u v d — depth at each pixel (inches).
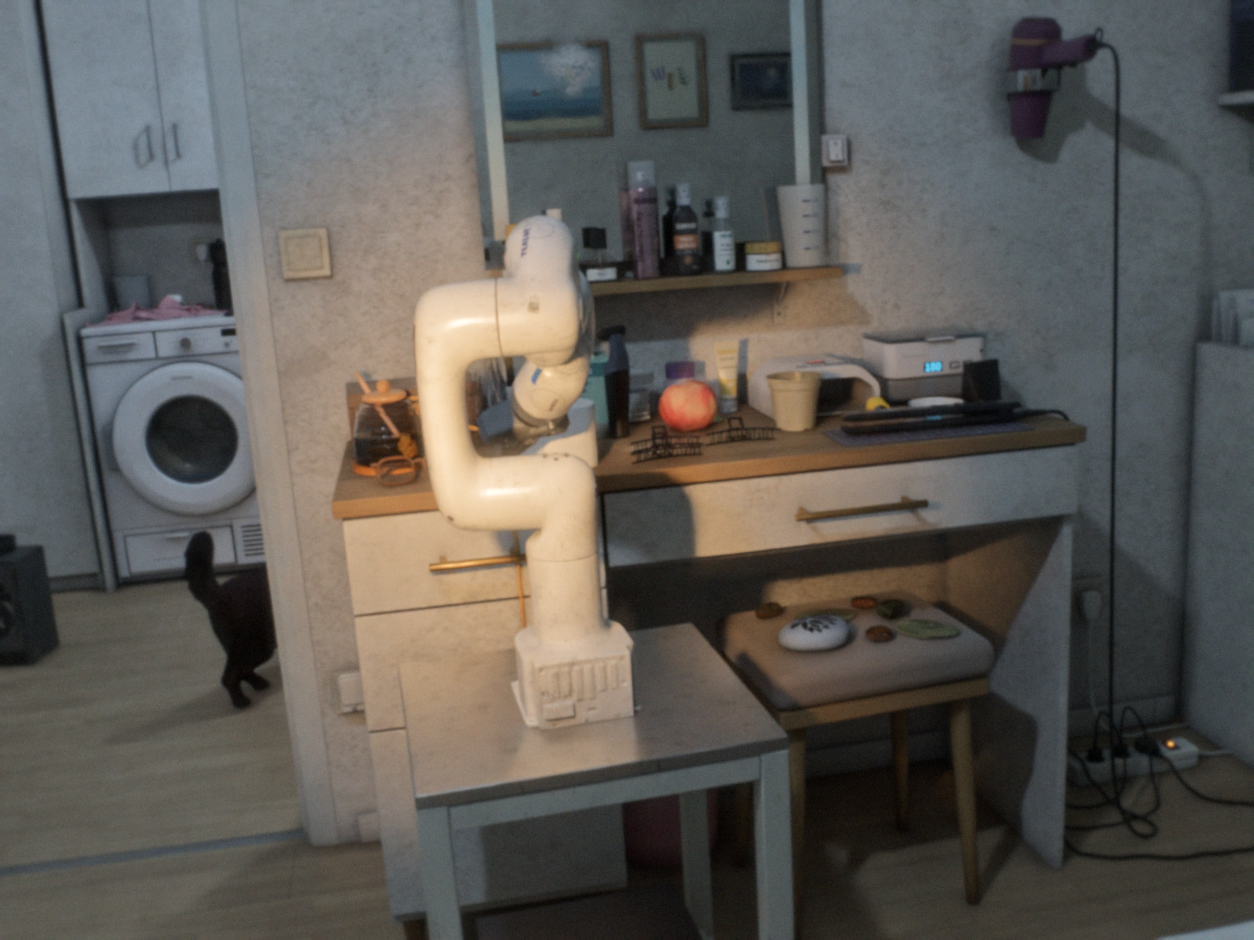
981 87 85.56
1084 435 72.11
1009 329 89.77
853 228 85.92
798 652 71.73
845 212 85.57
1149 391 93.06
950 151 86.10
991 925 73.60
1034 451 71.78
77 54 147.21
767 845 50.18
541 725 51.18
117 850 88.56
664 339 84.98
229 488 152.00
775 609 77.26
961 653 71.16
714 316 85.32
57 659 129.35
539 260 48.73
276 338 79.99
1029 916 74.22
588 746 49.50
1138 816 84.25
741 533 69.31
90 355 147.02
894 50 83.84
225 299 160.41
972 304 88.80
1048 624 76.99
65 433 148.83
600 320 83.85
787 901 50.97
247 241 78.39
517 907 78.83
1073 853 80.84
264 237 78.54
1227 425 89.68
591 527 51.95
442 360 48.16
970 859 75.10
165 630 136.87
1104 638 96.85
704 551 69.11
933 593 93.05
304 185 78.35
